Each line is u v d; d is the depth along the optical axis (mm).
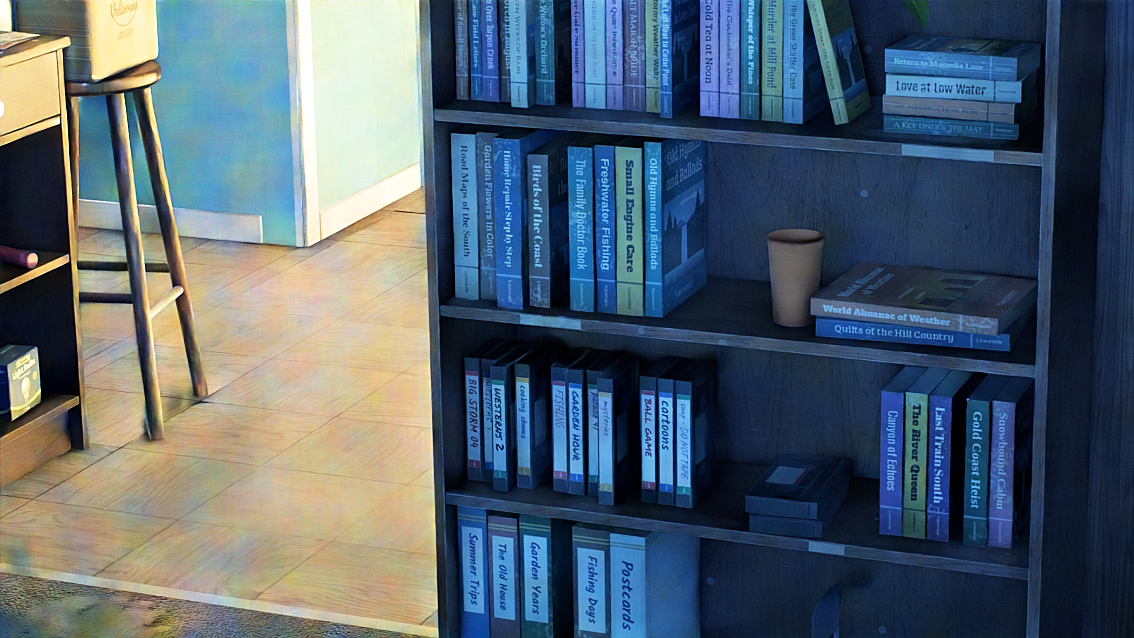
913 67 3621
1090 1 3607
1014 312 3690
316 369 5805
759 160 3948
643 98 3778
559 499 3947
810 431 4030
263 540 4856
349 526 4916
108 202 6925
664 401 3874
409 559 4759
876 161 3881
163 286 6435
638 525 3874
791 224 3955
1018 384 3756
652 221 3789
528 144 3834
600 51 3781
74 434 5329
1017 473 3728
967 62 3587
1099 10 3665
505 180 3827
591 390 3914
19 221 5245
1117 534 3916
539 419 3987
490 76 3852
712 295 3924
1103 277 3824
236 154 6758
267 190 6751
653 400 3882
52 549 4830
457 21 3846
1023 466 3760
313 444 5344
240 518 4963
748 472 4043
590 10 3771
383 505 5015
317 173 6782
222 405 5583
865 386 3978
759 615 4143
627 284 3825
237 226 6797
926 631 4045
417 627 4465
